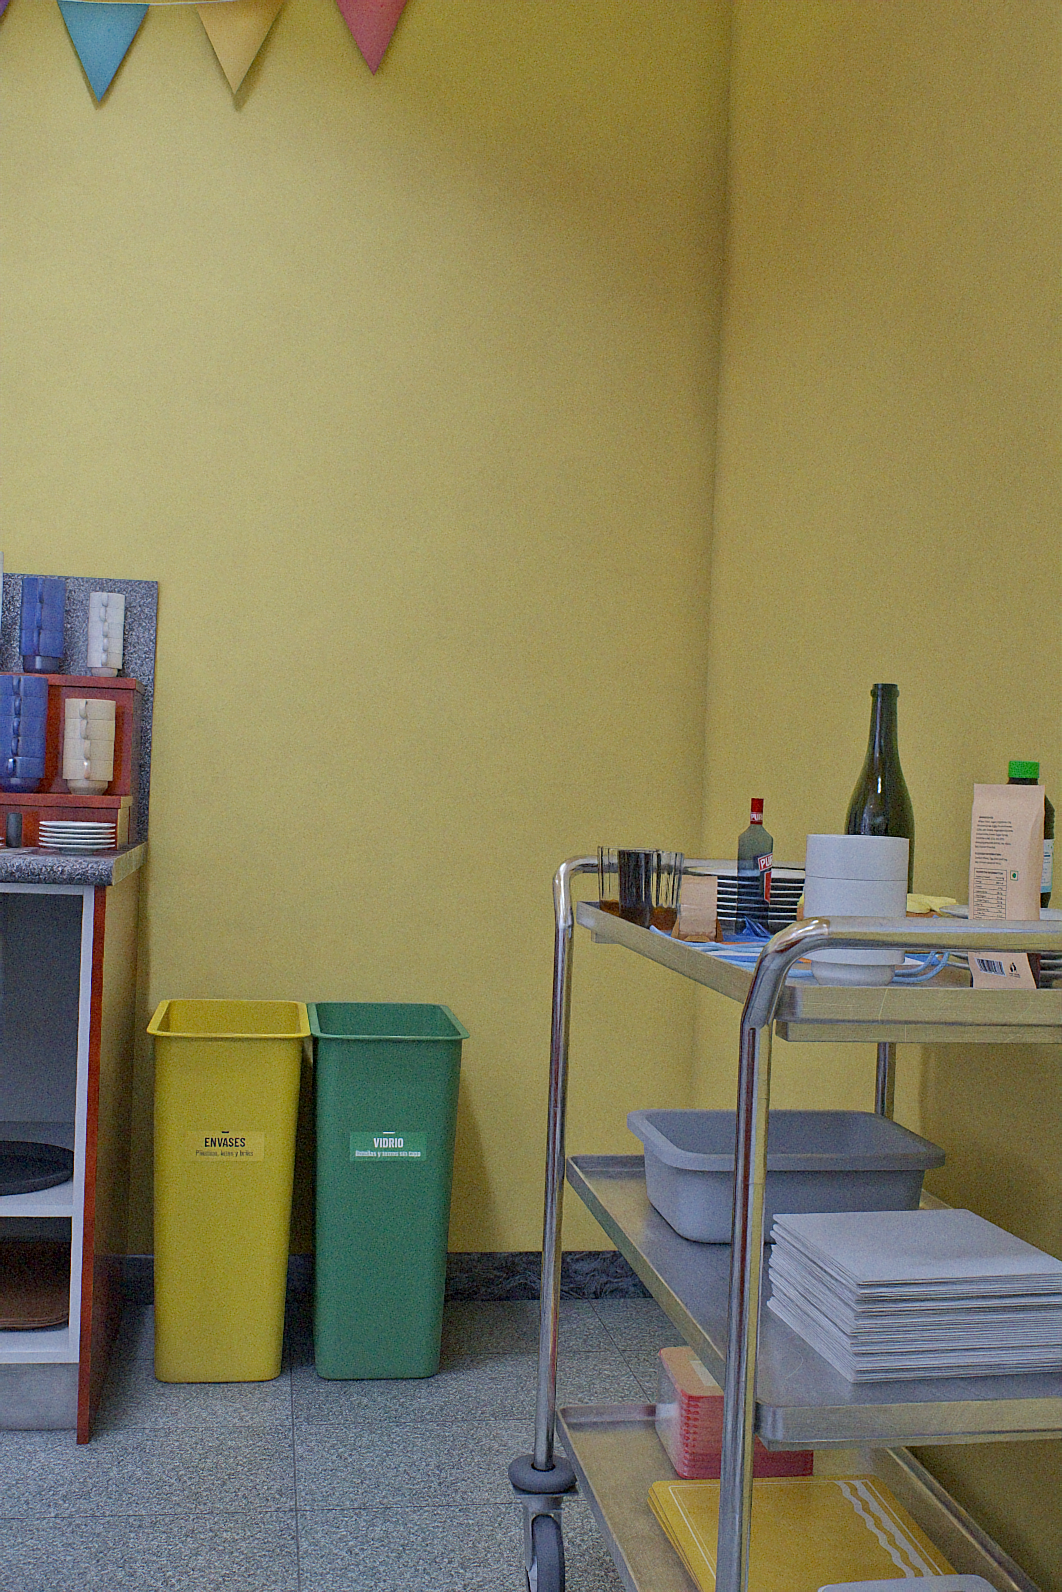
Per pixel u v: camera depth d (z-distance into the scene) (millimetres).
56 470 3007
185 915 3056
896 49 2323
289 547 3082
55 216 3001
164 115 3033
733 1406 1192
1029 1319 1327
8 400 2990
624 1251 1653
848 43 2528
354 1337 2701
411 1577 2036
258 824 3077
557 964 1973
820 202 2638
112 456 3024
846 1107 2369
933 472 2141
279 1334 2694
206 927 3063
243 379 3064
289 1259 3090
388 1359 2713
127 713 2828
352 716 3106
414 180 3116
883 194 2357
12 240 2988
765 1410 1199
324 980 3102
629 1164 2009
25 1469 2300
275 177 3070
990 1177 1893
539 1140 3177
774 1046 2713
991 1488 1853
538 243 3159
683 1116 1886
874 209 2391
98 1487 2254
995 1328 1321
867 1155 1692
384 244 3107
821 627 2561
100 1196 2470
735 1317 1193
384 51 3079
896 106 2316
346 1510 2218
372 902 3116
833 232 2570
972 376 2029
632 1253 1618
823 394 2591
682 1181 1688
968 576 2021
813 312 2655
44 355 3001
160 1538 2110
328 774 3099
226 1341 2665
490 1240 3162
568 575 3176
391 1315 2710
